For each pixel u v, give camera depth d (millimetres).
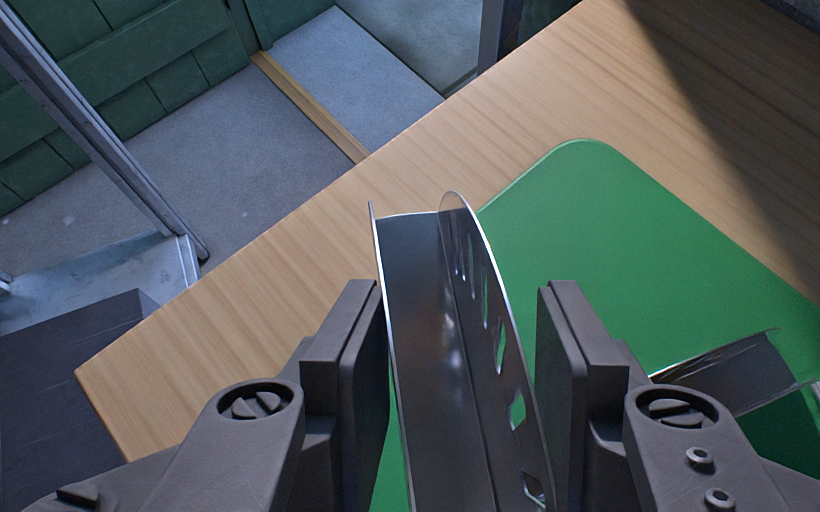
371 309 100
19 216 1356
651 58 360
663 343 274
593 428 75
